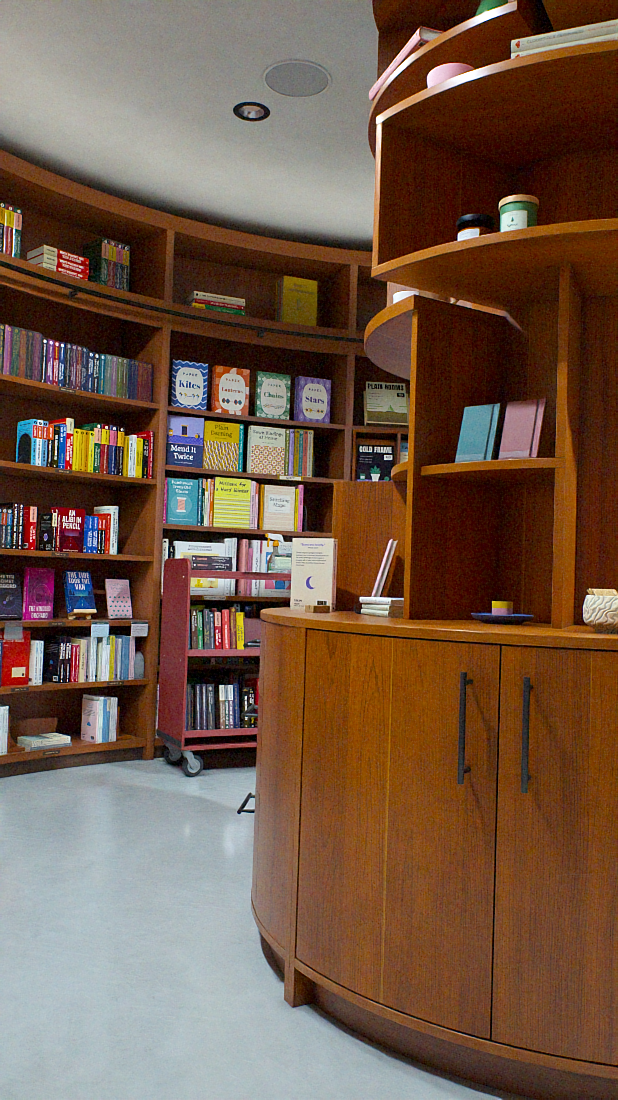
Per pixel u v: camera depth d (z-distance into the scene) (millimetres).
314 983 1974
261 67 3451
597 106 1959
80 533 4339
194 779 4121
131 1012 1908
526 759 1581
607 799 1575
